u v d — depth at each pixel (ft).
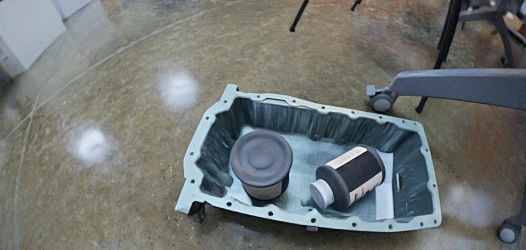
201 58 2.119
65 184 1.204
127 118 1.633
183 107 1.671
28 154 1.390
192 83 1.860
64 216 1.028
